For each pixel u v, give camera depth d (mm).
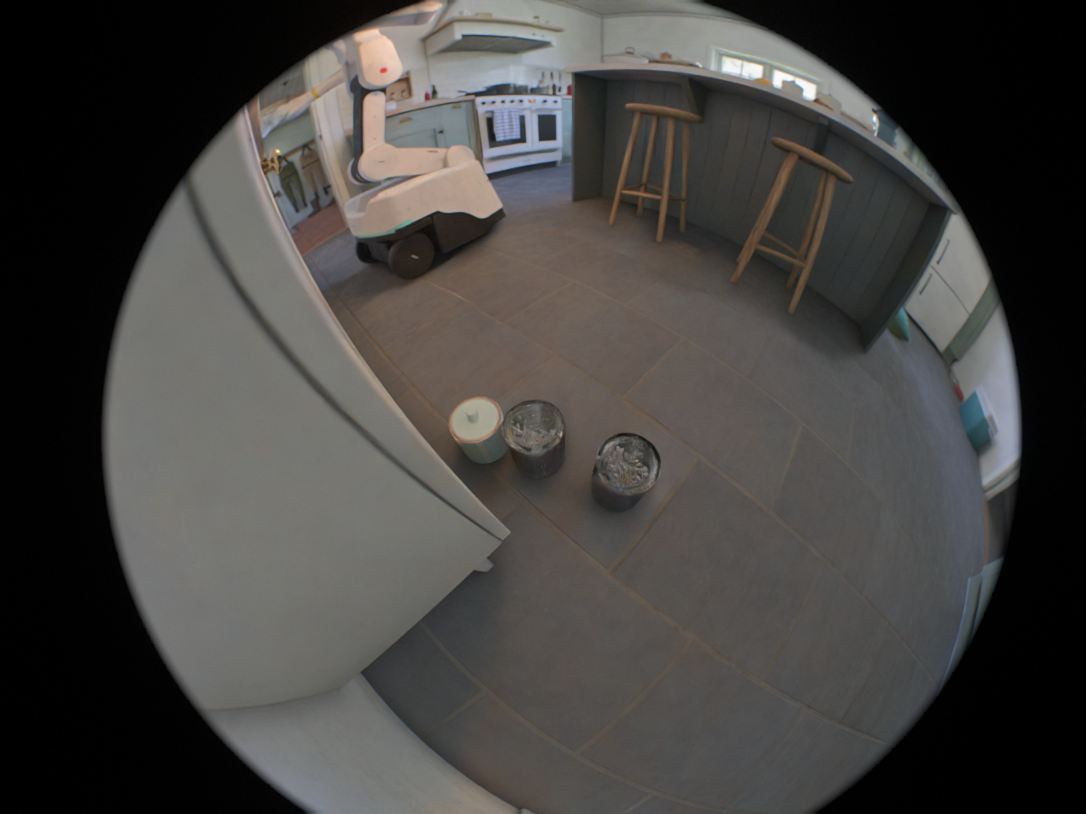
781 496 494
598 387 632
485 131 1395
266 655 94
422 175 730
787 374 665
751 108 468
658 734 284
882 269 581
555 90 1399
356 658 235
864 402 624
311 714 149
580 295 810
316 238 1738
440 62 757
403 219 682
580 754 271
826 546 427
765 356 697
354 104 314
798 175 609
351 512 128
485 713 314
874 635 280
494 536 367
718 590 415
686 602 410
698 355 687
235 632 66
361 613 191
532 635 393
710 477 523
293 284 53
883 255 532
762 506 487
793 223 823
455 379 652
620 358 676
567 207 1293
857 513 452
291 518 93
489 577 441
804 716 232
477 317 767
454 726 294
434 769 208
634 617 404
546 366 665
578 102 785
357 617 189
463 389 636
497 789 217
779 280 969
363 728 202
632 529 480
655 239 1064
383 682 323
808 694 262
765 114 451
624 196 1366
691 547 459
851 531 432
